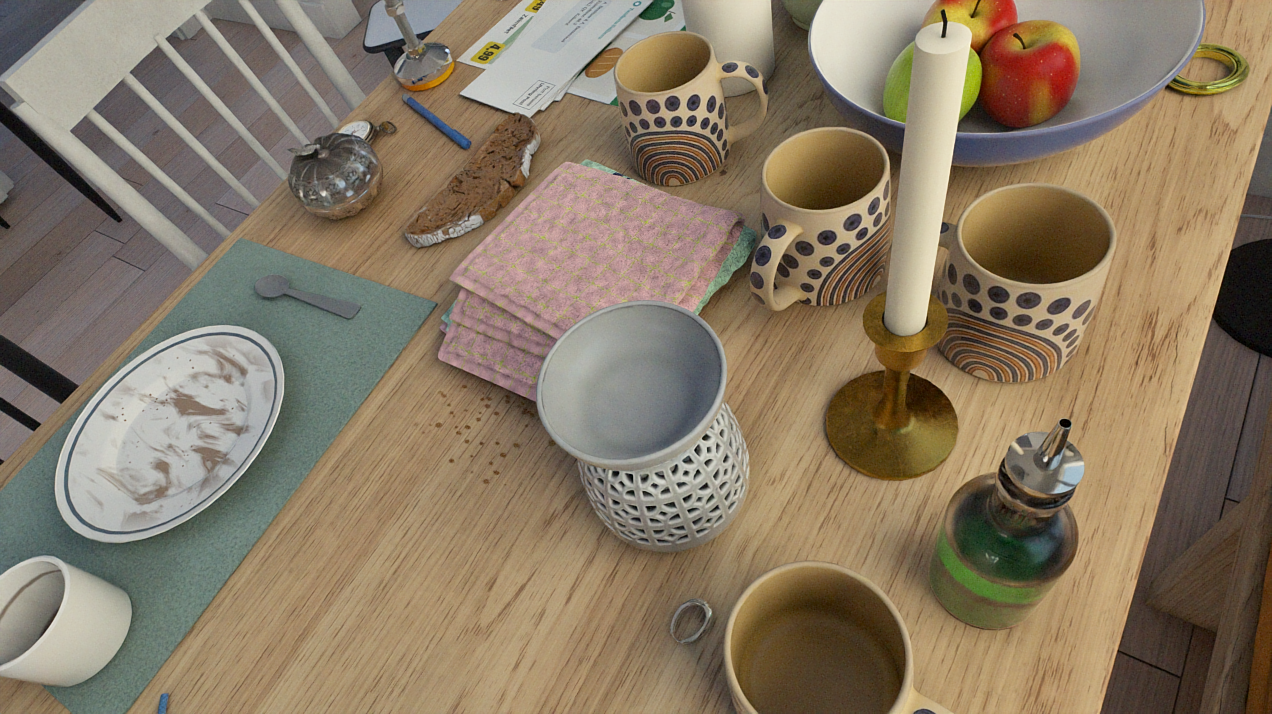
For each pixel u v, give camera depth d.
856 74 0.628
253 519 0.569
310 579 0.532
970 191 0.583
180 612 0.539
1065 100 0.557
